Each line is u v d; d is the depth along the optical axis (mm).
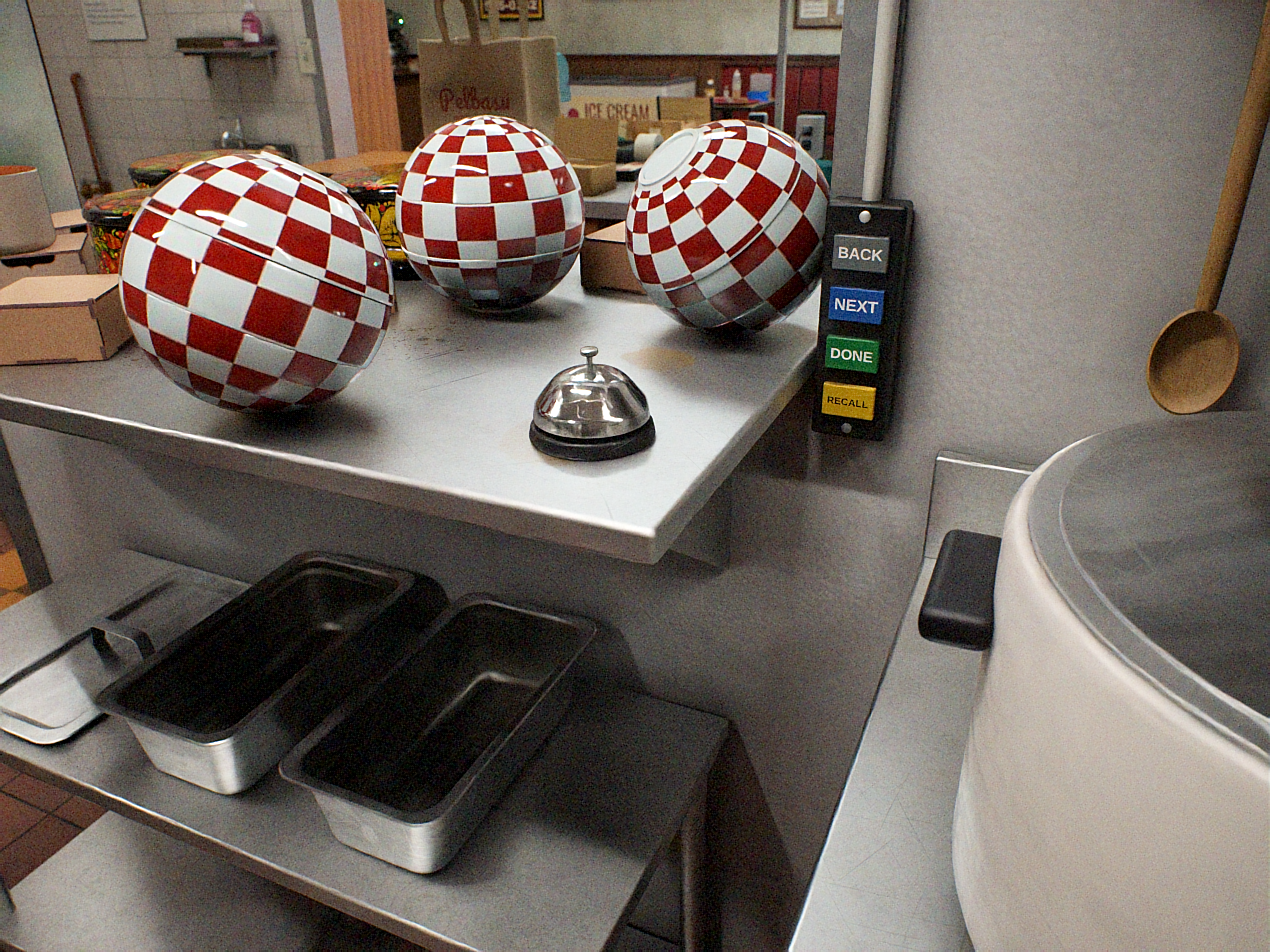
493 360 820
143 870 1366
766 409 721
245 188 616
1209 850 308
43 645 1188
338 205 652
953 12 691
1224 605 351
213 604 1263
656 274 796
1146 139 673
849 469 874
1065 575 387
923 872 545
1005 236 737
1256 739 299
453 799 810
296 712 990
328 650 1004
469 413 713
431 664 1030
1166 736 315
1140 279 710
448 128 875
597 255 1008
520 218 854
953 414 812
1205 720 309
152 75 3711
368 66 3719
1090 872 359
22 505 1486
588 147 2473
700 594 1005
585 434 627
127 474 1346
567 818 919
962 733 648
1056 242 724
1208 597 357
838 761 1019
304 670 974
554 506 576
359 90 3696
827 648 965
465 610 1081
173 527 1352
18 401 759
